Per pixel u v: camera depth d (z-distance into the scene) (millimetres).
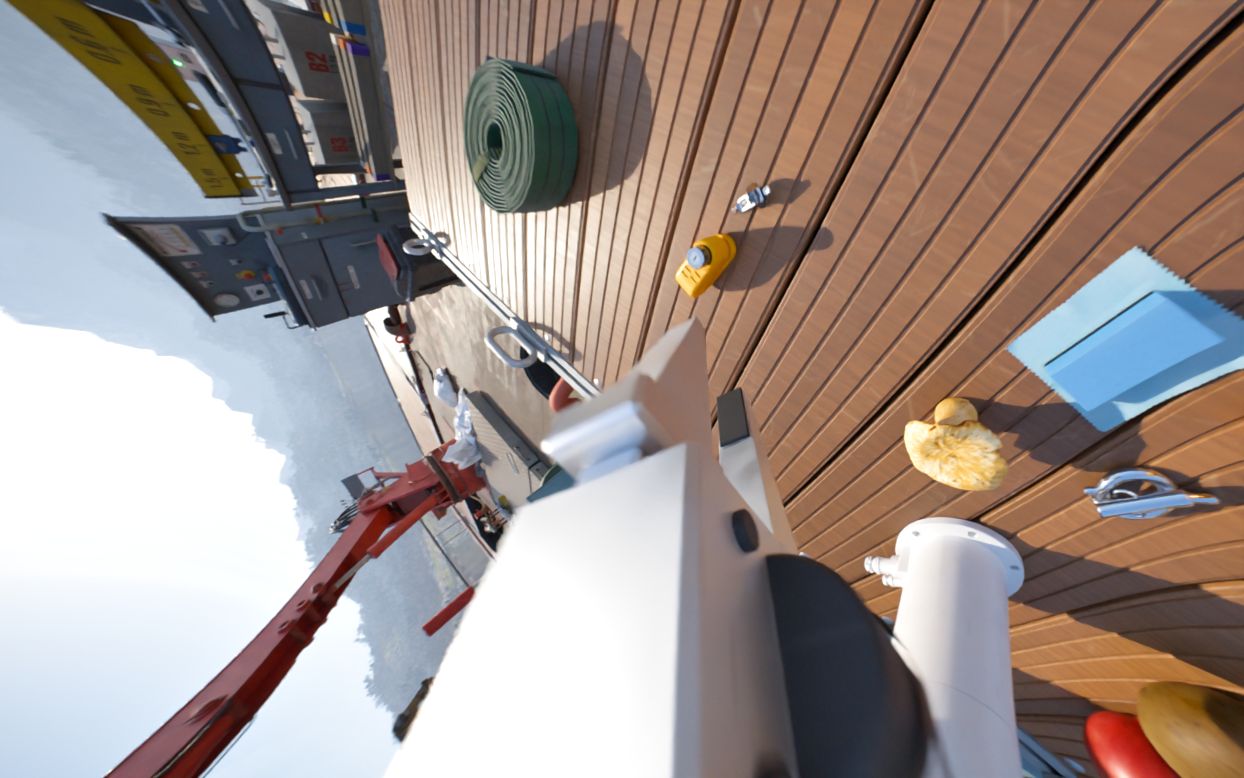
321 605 3035
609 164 397
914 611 275
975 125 205
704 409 94
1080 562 265
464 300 2467
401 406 8457
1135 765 261
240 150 1410
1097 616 272
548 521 51
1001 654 228
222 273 1619
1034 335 231
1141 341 181
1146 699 247
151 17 1116
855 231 279
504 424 2980
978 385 267
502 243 610
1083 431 233
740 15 257
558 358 652
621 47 324
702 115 312
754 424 148
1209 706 226
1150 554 231
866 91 232
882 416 330
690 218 363
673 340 113
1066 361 213
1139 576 241
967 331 259
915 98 218
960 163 219
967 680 210
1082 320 210
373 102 1541
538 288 596
